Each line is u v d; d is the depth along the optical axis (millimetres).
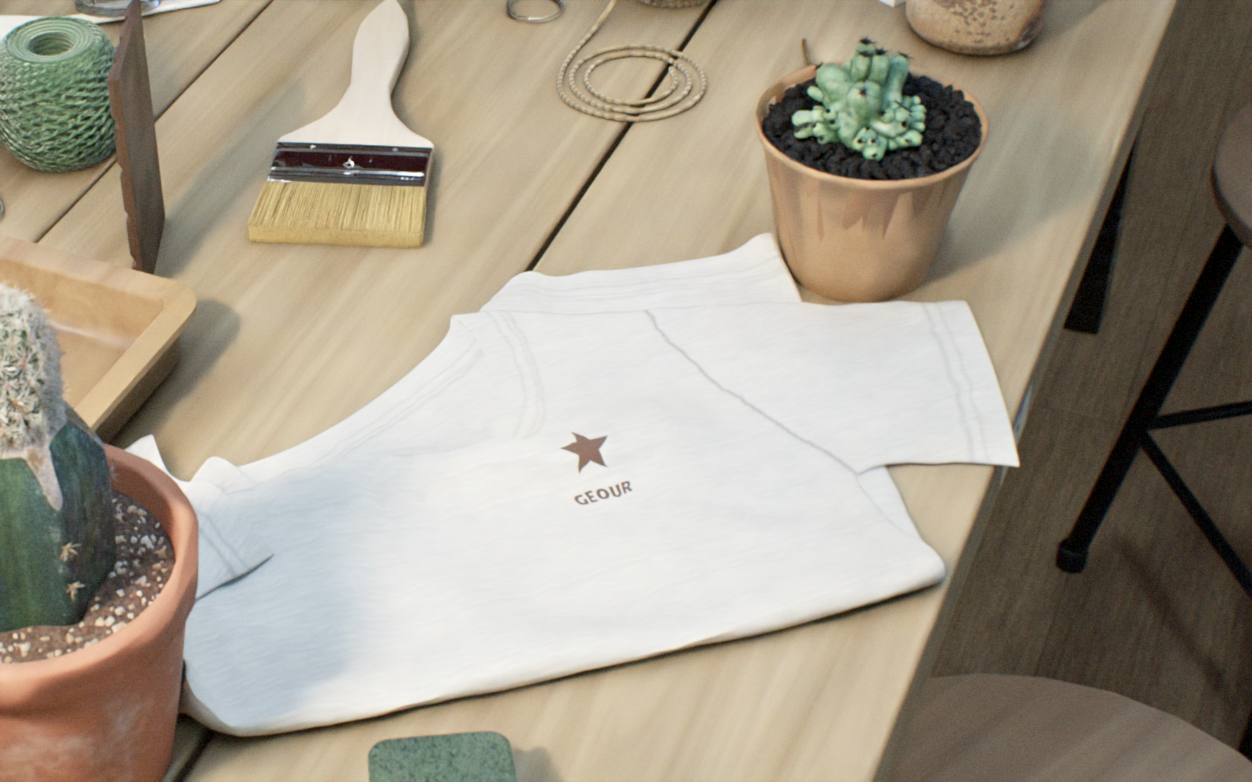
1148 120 2471
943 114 994
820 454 924
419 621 862
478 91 1170
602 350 987
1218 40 2590
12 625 754
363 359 1002
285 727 824
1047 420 2094
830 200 970
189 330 1026
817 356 973
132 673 745
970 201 1067
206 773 819
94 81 1106
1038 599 1915
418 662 844
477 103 1161
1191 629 1877
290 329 1022
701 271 1032
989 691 1225
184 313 978
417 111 1159
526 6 1236
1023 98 1133
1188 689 1826
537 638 844
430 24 1227
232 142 1147
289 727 825
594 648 840
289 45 1219
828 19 1205
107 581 771
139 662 744
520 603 867
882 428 934
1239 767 1174
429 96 1170
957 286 1016
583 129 1136
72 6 1267
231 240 1079
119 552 782
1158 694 1824
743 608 853
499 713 833
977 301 1007
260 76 1195
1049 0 1147
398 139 1119
